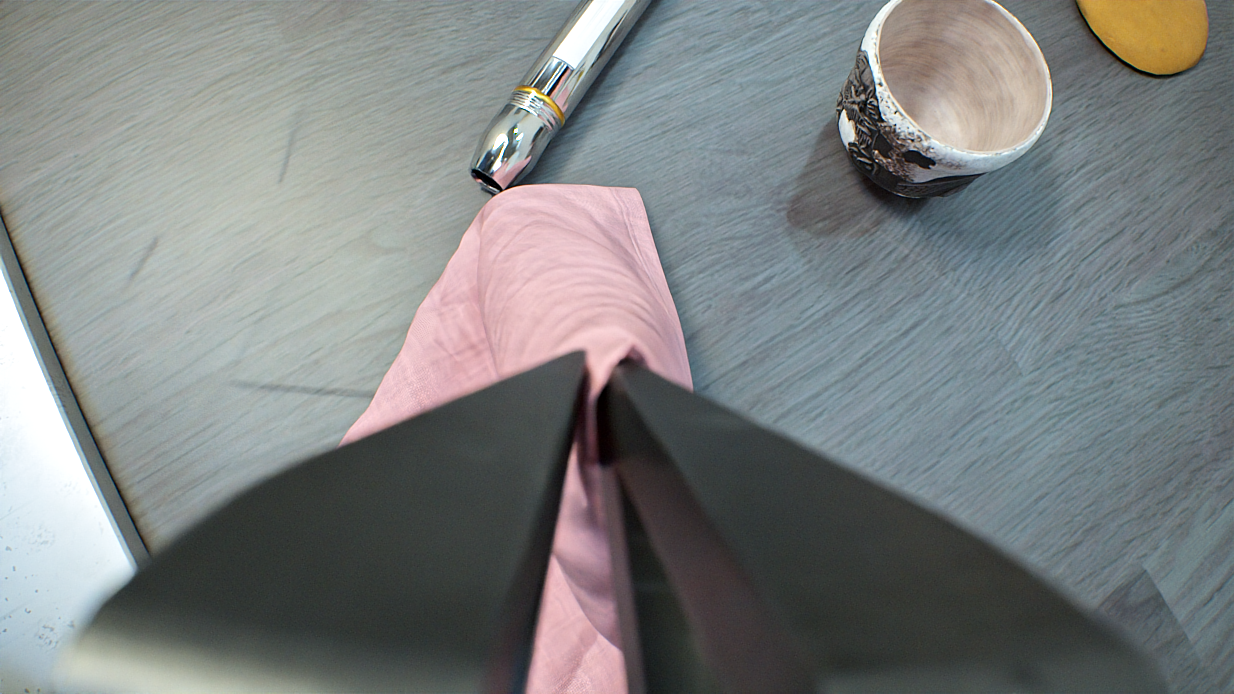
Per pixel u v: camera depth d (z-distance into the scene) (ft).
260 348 0.963
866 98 0.923
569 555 0.492
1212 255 1.136
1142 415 1.062
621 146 1.073
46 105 1.006
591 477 0.354
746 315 1.035
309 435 0.946
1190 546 1.025
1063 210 1.123
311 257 0.996
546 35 1.101
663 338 0.512
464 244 1.003
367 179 1.027
